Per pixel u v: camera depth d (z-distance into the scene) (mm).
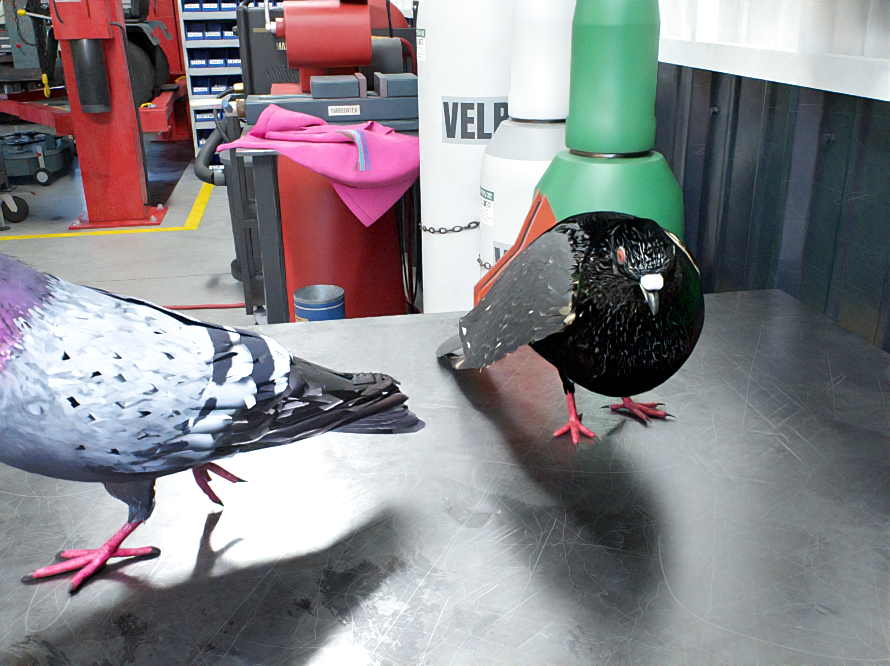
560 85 1195
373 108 2014
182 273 3993
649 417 576
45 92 4644
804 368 647
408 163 1822
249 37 2846
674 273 449
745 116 937
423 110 1472
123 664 370
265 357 431
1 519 475
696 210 1062
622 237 432
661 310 459
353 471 517
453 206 1475
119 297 434
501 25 1358
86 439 378
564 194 958
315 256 2513
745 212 952
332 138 1817
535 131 1201
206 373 402
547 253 508
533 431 561
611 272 446
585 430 553
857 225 761
